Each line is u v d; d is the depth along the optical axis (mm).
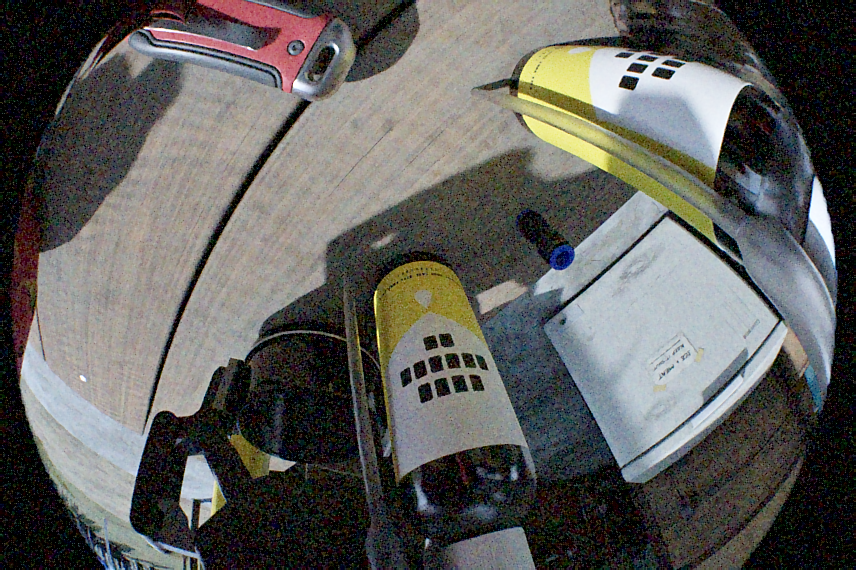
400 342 104
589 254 1287
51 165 58
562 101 73
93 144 71
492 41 91
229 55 63
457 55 93
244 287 136
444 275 130
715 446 954
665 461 860
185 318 139
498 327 1459
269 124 96
